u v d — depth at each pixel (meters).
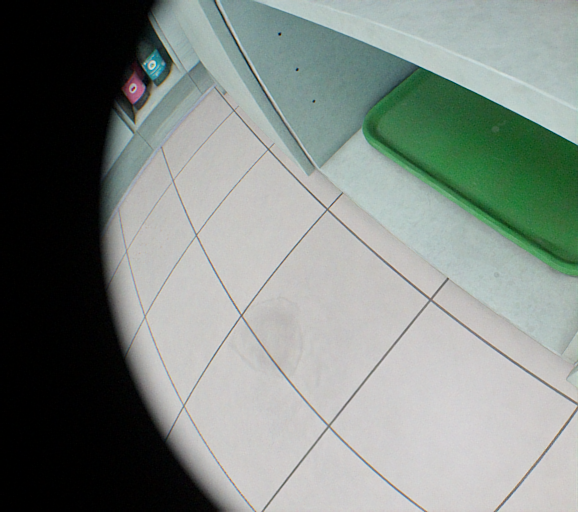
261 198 0.725
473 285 0.464
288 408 0.517
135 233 0.678
